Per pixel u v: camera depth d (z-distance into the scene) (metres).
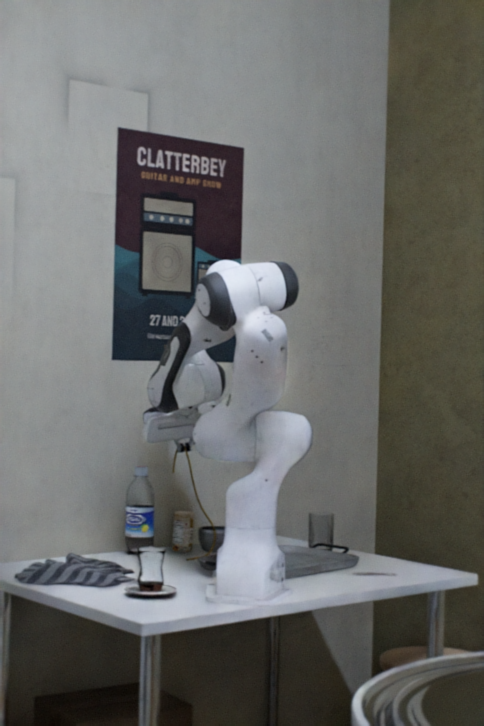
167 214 3.254
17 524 2.990
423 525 3.642
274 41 3.480
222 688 3.415
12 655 2.990
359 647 3.757
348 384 3.701
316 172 3.596
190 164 3.299
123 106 3.159
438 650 2.957
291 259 3.541
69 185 3.061
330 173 3.632
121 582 2.737
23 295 2.986
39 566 2.899
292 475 3.564
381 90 3.761
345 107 3.665
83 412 3.103
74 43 3.061
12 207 2.961
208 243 3.345
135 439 3.207
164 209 3.248
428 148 3.647
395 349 3.736
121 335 3.170
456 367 3.555
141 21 3.188
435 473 3.610
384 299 3.773
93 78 3.099
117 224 3.154
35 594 2.632
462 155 3.549
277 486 2.654
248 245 3.437
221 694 3.413
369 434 3.763
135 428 3.206
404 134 3.720
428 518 3.628
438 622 2.956
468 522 3.514
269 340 2.488
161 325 3.250
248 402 2.565
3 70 2.937
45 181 3.017
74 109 3.065
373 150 3.745
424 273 3.652
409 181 3.702
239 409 2.582
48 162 3.021
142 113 3.197
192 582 2.765
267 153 3.474
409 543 3.683
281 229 3.514
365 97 3.718
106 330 3.142
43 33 3.004
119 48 3.147
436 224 3.619
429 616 2.965
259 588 2.553
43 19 3.003
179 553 3.158
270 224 3.487
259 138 3.453
